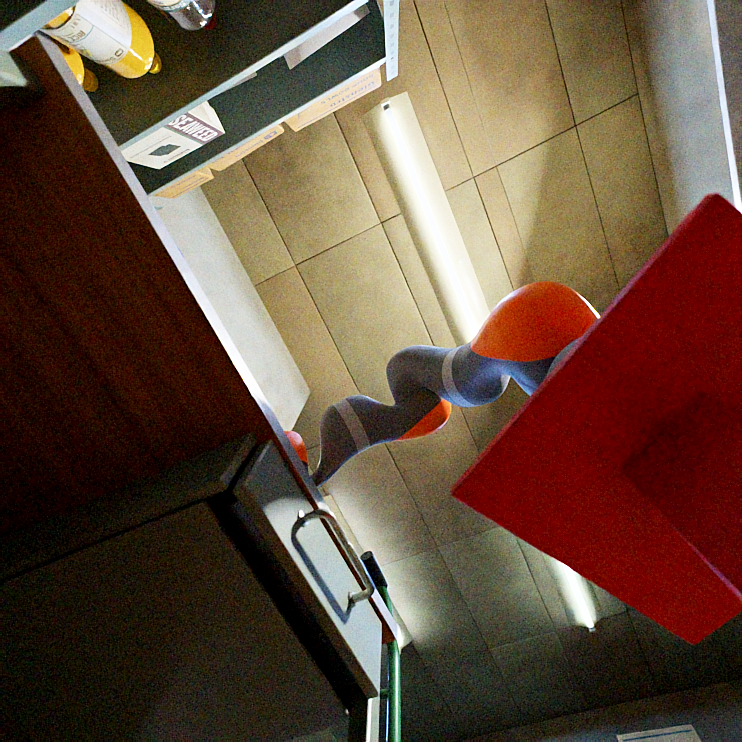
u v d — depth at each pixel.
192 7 0.679
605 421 0.390
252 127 1.185
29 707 0.557
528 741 2.986
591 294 2.041
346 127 1.851
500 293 2.059
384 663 2.944
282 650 0.507
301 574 0.479
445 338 2.148
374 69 1.224
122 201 0.455
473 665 2.910
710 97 1.445
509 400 2.244
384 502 2.497
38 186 0.455
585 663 2.851
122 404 0.538
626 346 0.366
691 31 1.423
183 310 0.493
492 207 1.931
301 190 1.944
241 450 0.496
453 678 2.960
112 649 0.518
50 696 0.549
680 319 0.356
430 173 1.878
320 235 2.007
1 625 0.511
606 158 1.846
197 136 1.056
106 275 0.483
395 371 1.055
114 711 0.555
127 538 0.460
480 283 2.048
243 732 0.559
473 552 2.590
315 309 2.129
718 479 0.322
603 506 0.421
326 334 2.169
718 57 1.070
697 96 1.493
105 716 0.558
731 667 2.791
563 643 2.803
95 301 0.494
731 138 1.119
